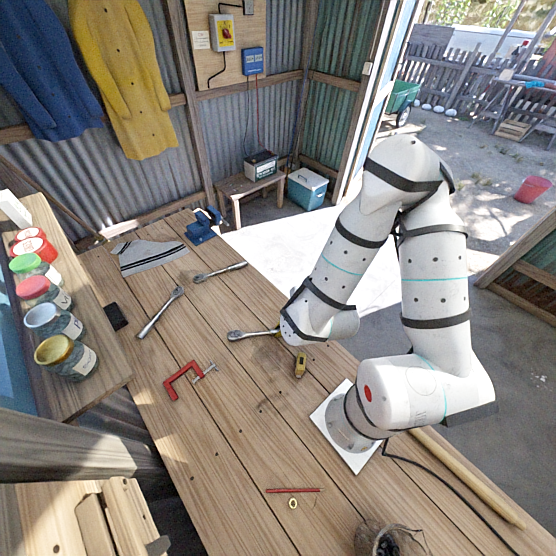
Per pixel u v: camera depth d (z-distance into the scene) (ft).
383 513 2.031
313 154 9.646
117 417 3.044
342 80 7.227
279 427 2.409
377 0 5.895
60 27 3.985
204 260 3.823
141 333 2.926
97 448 1.539
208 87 6.183
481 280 7.038
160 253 3.895
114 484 1.157
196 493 2.091
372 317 6.505
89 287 2.121
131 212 7.086
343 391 2.596
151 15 4.942
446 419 1.315
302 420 2.452
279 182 8.744
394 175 1.235
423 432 2.325
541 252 5.980
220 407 2.513
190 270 3.690
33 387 1.665
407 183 1.213
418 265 1.390
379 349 5.939
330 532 1.954
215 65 6.037
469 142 13.930
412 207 1.413
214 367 2.740
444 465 2.239
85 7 4.054
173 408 2.502
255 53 6.362
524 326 6.408
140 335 2.912
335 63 7.351
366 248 1.511
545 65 13.307
